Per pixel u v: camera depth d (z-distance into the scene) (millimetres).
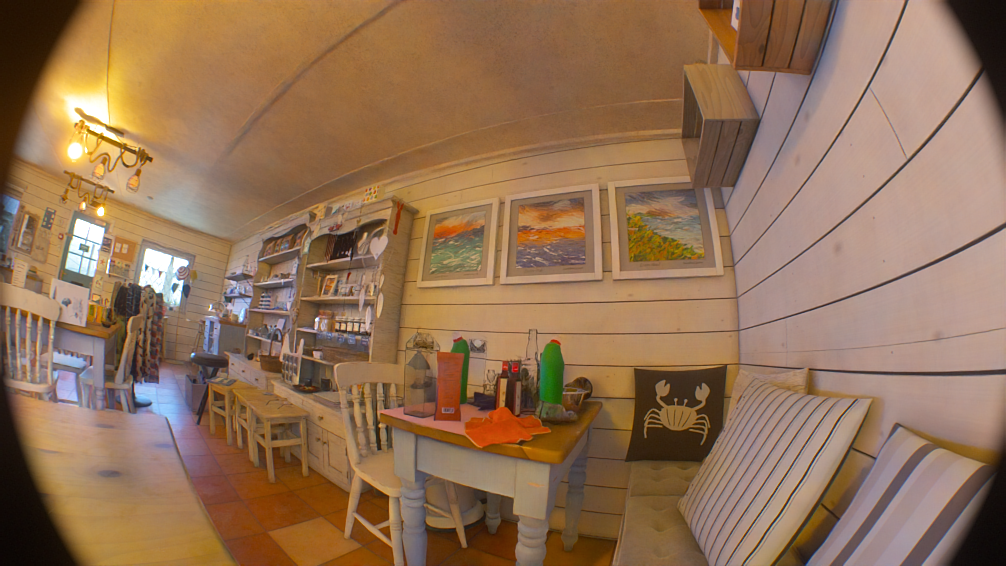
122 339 1101
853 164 298
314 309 2286
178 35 520
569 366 1431
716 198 1288
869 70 169
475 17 900
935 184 111
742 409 556
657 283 1342
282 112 1345
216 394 1835
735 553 299
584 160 1629
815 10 201
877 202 252
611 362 1354
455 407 794
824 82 305
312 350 1994
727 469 466
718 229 1260
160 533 79
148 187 1832
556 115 1469
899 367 200
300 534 851
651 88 1168
